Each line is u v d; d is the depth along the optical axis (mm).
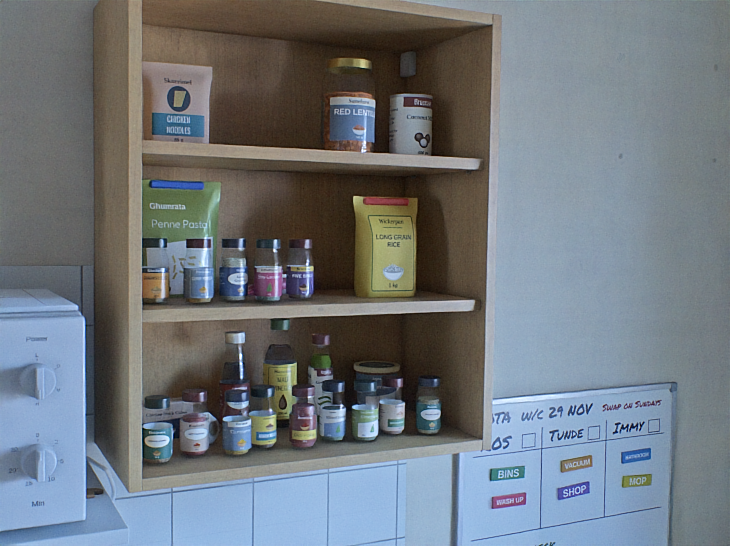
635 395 1973
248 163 1361
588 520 1934
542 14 1808
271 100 1544
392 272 1456
